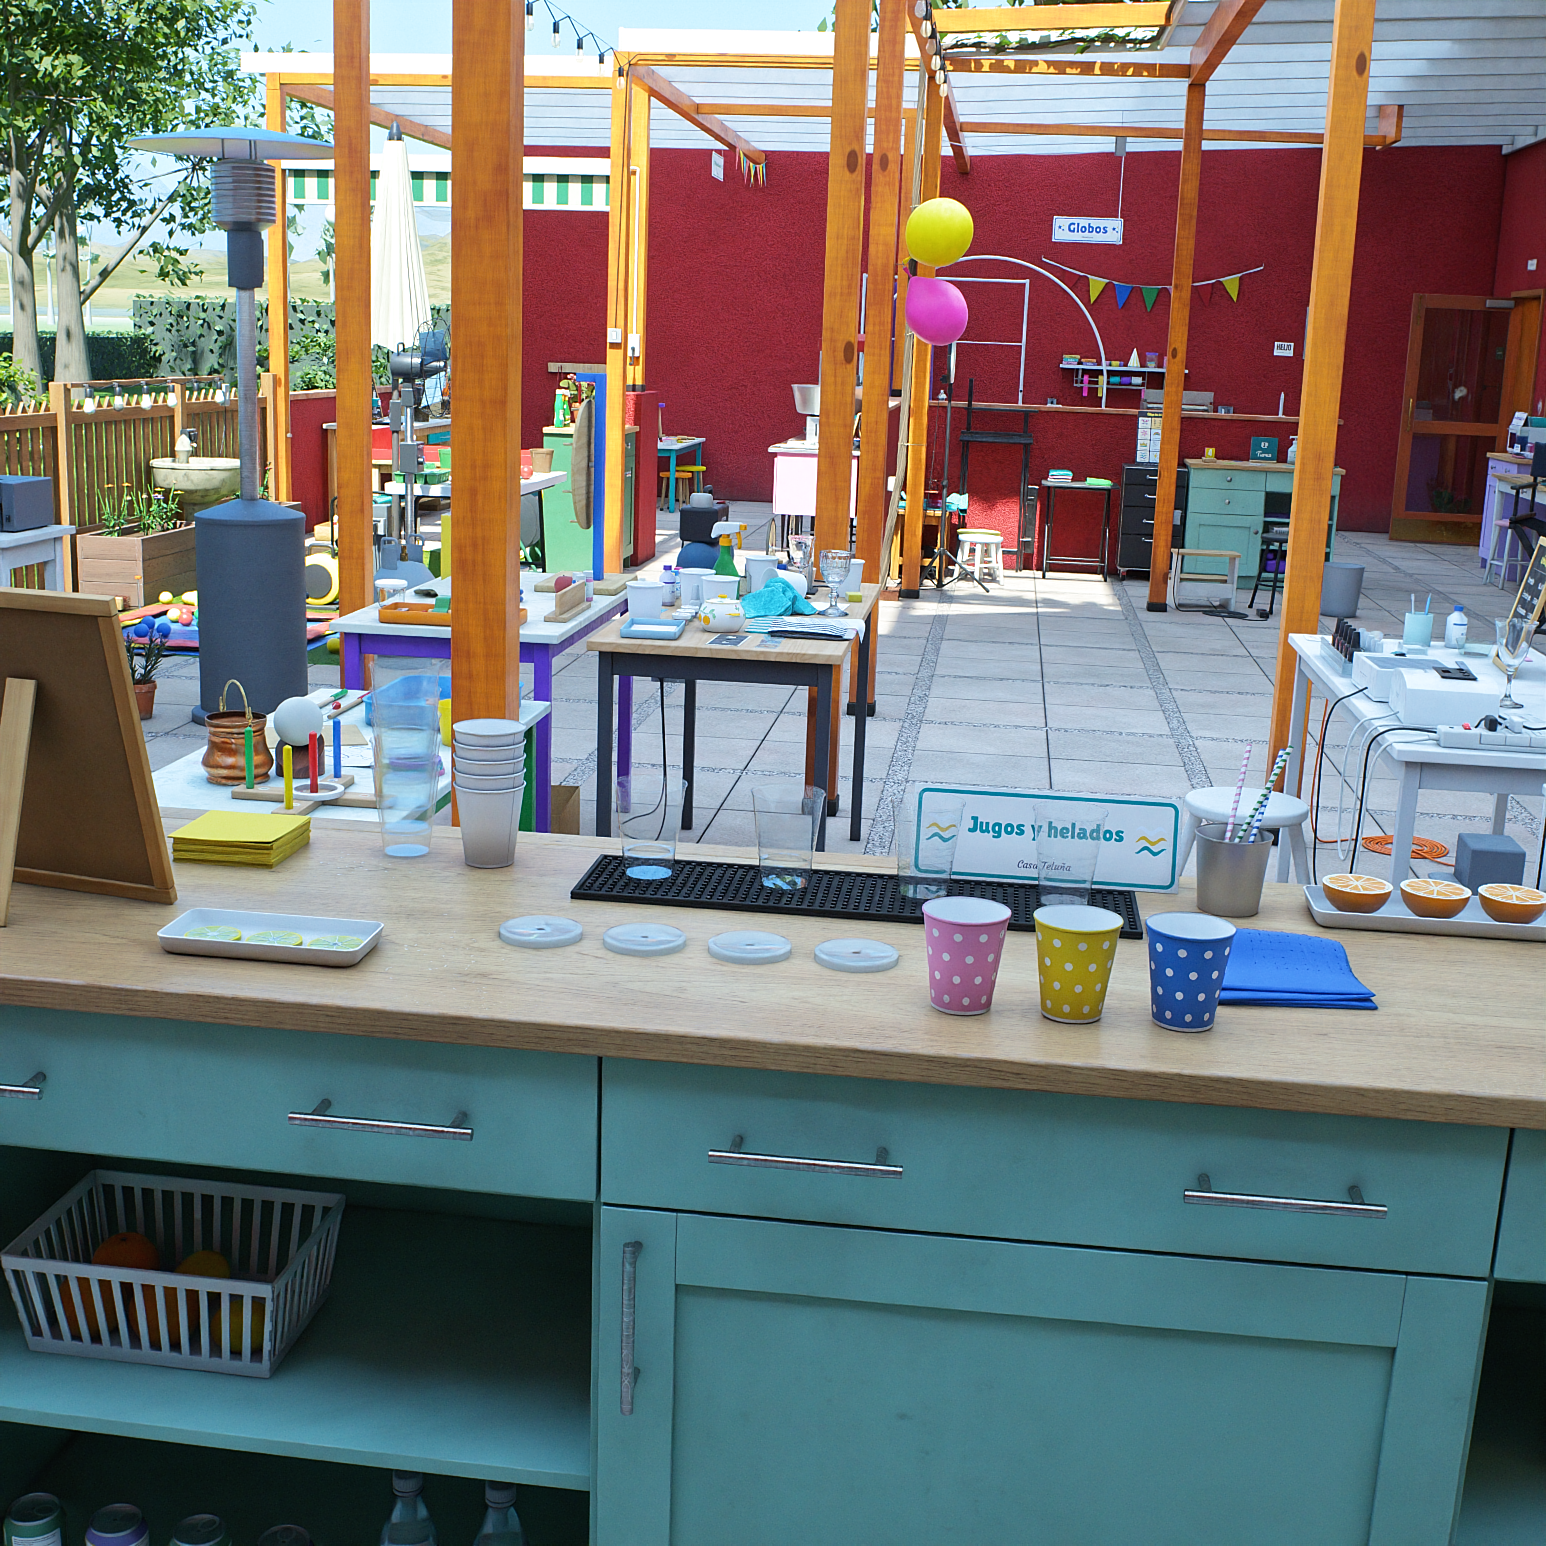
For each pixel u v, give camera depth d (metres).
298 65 11.873
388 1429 1.837
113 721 1.819
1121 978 1.788
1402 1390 1.623
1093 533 12.515
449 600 4.766
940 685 8.275
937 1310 1.669
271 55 11.880
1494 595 12.290
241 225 6.595
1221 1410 1.657
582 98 13.261
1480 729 3.671
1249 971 1.787
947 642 9.465
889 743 7.053
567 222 16.662
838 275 5.580
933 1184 1.634
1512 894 1.975
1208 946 1.622
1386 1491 1.647
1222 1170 1.599
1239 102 12.725
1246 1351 1.642
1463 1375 1.613
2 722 1.825
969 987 1.664
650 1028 1.617
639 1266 1.687
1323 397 5.485
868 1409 1.700
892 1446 1.706
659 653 4.334
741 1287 1.680
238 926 1.825
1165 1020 1.656
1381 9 9.203
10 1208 2.138
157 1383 1.898
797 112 12.760
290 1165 1.709
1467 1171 1.572
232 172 6.528
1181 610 10.903
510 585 3.262
